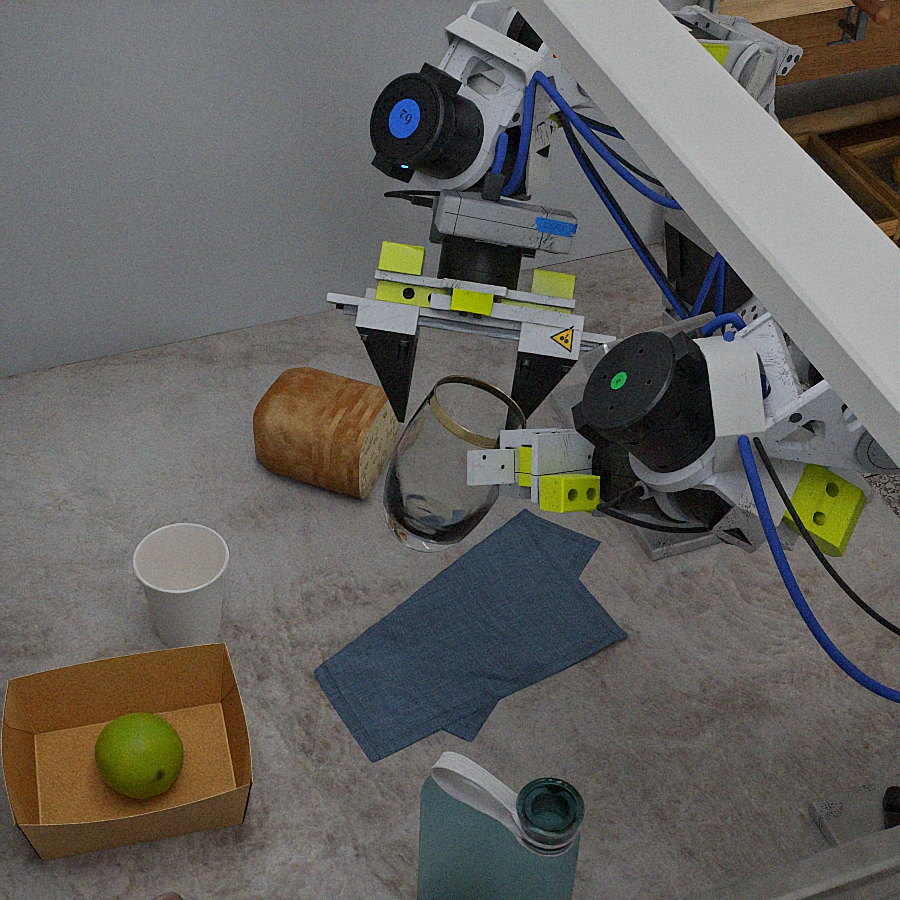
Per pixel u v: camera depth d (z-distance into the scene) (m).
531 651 1.377
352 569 1.444
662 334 0.829
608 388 0.836
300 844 1.231
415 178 1.645
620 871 1.222
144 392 1.613
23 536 1.461
